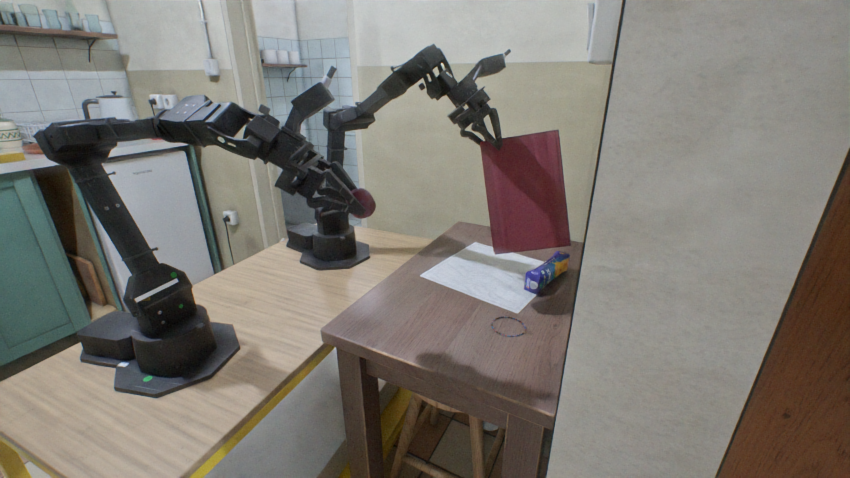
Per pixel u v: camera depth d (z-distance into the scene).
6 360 1.609
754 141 0.278
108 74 2.213
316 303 0.932
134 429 0.601
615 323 0.372
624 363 0.381
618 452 0.419
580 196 1.308
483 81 1.331
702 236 0.313
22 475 0.726
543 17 1.182
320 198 0.512
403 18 1.388
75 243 1.934
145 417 0.622
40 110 1.987
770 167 0.279
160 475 0.531
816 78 0.253
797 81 0.257
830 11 0.240
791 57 0.255
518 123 1.323
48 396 0.664
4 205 1.530
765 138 0.275
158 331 0.691
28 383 0.692
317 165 0.563
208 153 2.176
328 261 1.123
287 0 3.195
